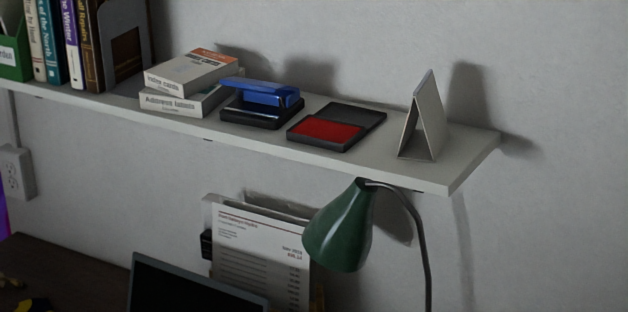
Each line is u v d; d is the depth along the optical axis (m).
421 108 1.644
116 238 2.314
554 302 1.815
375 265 1.981
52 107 2.279
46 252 2.385
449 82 1.777
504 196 1.796
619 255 1.725
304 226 1.956
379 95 1.854
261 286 2.001
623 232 1.709
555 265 1.791
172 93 1.838
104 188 2.280
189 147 2.116
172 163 2.154
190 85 1.831
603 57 1.630
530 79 1.703
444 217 1.870
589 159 1.697
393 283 1.974
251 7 1.928
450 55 1.760
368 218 1.805
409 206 1.772
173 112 1.843
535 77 1.697
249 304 1.840
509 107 1.737
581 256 1.761
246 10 1.936
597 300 1.773
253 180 2.061
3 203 3.007
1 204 3.005
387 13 1.793
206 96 1.833
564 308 1.809
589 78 1.653
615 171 1.681
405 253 1.937
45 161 2.349
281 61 1.934
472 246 1.860
